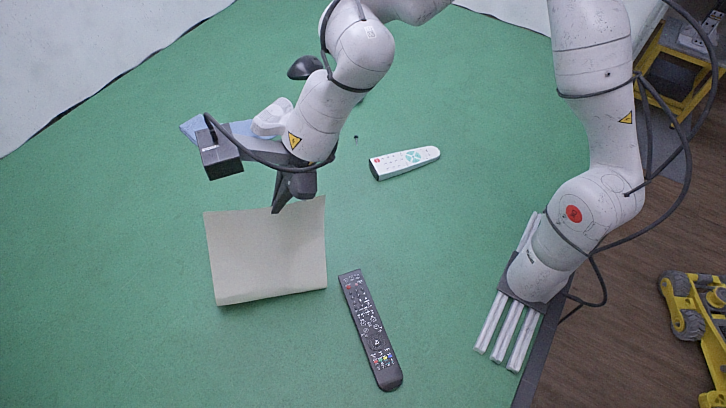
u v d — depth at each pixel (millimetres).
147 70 1210
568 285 852
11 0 880
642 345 1681
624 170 564
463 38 1352
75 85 1092
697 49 2109
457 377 738
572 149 1075
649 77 2362
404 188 983
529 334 767
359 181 991
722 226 2042
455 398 717
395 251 884
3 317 771
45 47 985
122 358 737
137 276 831
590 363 1634
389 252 882
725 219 2068
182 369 730
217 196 953
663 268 1894
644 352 1664
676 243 1975
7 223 892
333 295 822
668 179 2212
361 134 1082
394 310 807
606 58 482
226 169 517
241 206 939
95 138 1047
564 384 1586
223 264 712
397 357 755
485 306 818
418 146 1063
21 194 939
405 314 803
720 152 2347
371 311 783
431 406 709
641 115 2501
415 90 1191
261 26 1357
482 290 837
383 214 938
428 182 996
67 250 859
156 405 695
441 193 978
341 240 895
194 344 757
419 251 885
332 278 843
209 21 1367
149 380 717
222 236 682
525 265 738
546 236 656
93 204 929
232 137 487
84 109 1108
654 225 533
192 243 879
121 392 704
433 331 785
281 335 772
